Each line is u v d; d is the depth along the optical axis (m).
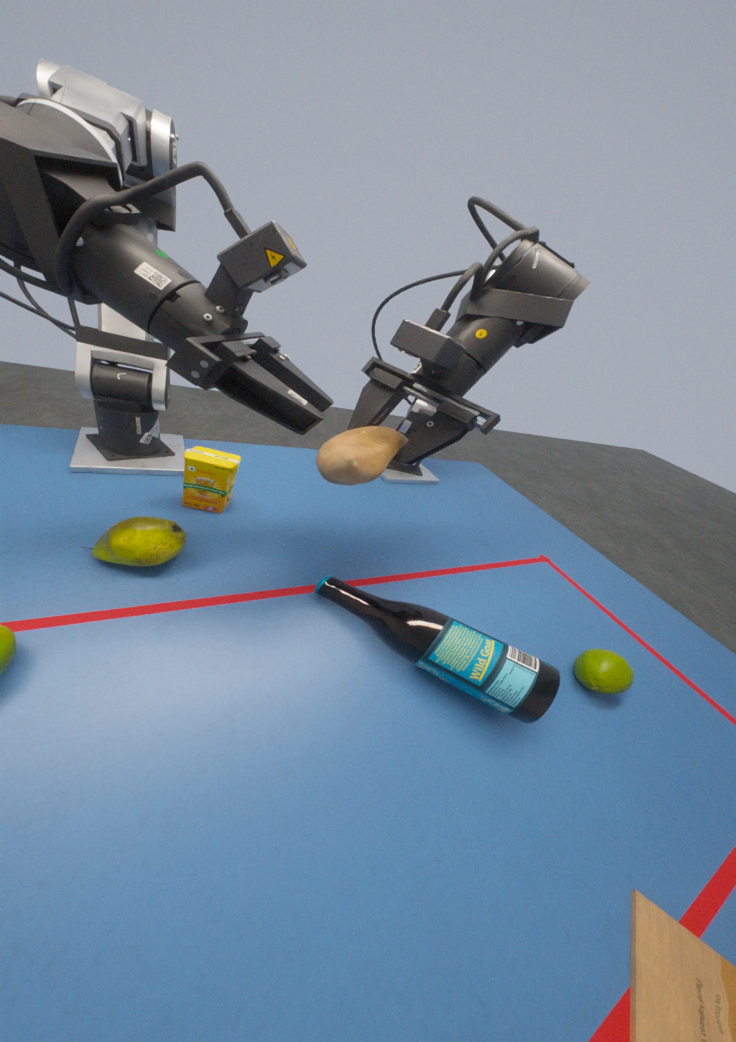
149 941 0.180
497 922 0.223
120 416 0.450
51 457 0.472
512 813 0.278
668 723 0.401
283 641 0.345
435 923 0.215
